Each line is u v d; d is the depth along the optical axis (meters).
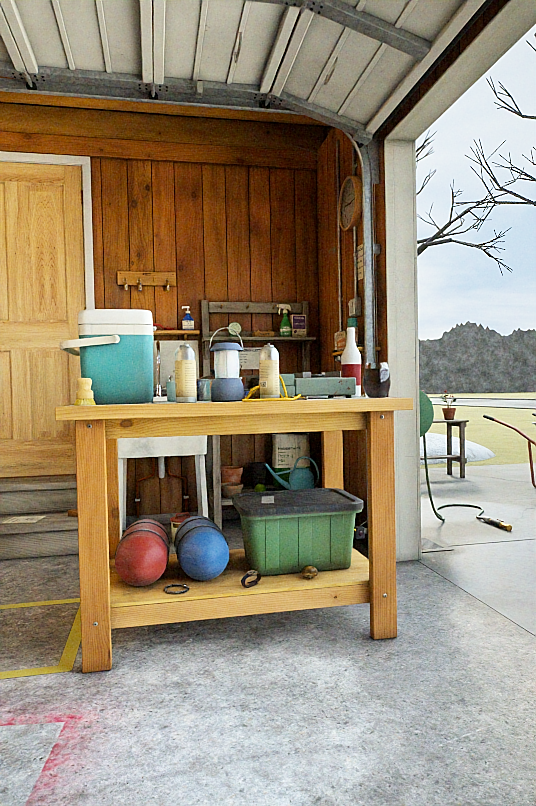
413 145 2.837
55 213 3.623
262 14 2.138
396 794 1.224
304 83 2.550
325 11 2.045
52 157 3.593
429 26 2.019
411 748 1.379
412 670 1.759
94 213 3.665
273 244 3.904
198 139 3.790
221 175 3.823
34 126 3.585
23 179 3.577
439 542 3.181
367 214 2.860
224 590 1.936
